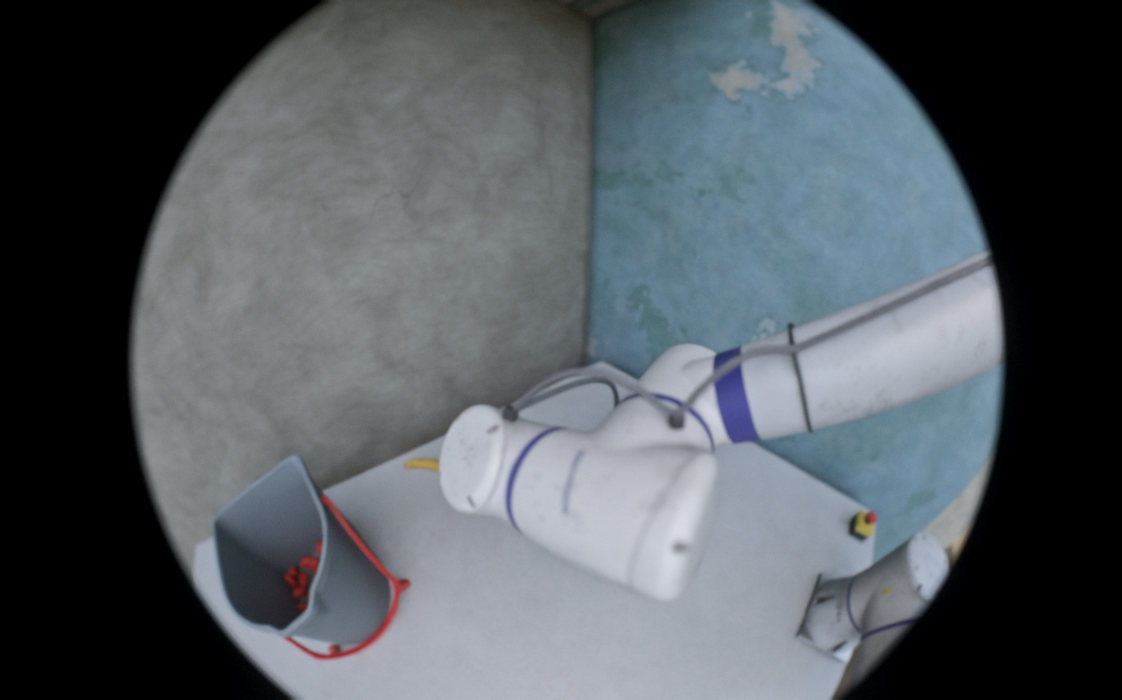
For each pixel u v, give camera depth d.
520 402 0.203
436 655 0.269
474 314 0.875
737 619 0.317
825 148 0.334
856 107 0.198
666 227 0.812
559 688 0.240
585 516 0.129
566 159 0.831
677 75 0.500
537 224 0.888
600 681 0.252
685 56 0.439
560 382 1.079
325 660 0.164
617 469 0.139
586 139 0.837
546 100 0.656
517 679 0.253
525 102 0.621
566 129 0.764
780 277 0.592
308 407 0.568
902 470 0.358
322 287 0.506
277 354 0.461
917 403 0.319
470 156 0.622
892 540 0.351
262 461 0.467
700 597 0.382
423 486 0.631
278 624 0.129
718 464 0.141
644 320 1.035
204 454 0.290
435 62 0.387
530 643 0.322
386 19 0.207
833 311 0.497
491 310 0.915
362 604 0.261
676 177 0.703
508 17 0.385
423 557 0.457
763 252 0.604
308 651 0.141
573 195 0.929
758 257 0.622
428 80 0.413
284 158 0.285
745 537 0.486
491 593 0.410
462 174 0.636
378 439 0.778
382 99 0.372
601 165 0.886
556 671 0.272
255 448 0.444
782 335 0.165
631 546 0.108
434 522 0.542
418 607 0.352
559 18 0.460
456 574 0.437
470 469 0.193
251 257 0.328
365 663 0.202
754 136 0.463
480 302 0.872
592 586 0.433
